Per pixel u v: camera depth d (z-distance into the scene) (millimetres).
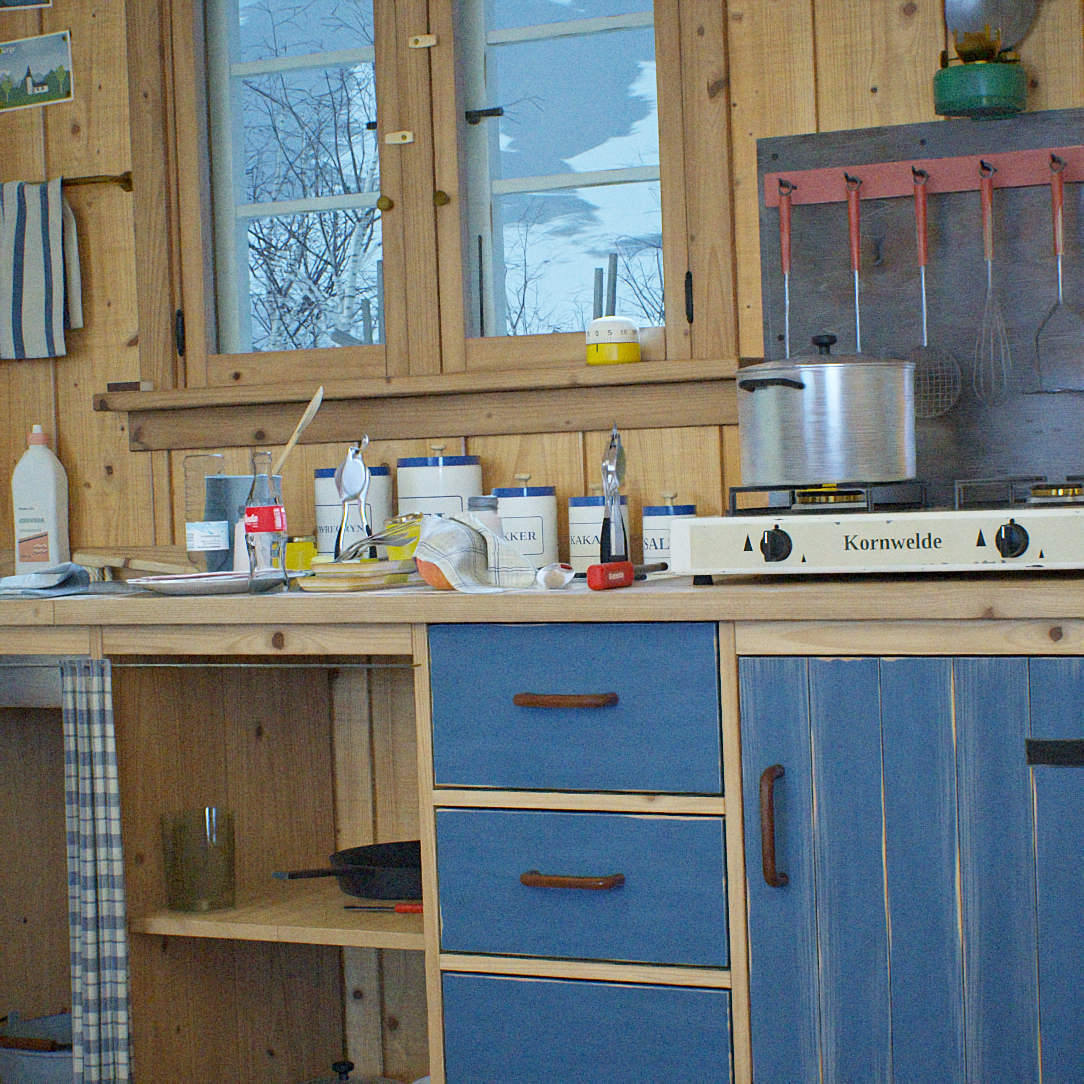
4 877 4033
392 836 3936
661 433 3701
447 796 3267
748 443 3251
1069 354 3418
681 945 3125
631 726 3144
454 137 3838
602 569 3179
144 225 4081
